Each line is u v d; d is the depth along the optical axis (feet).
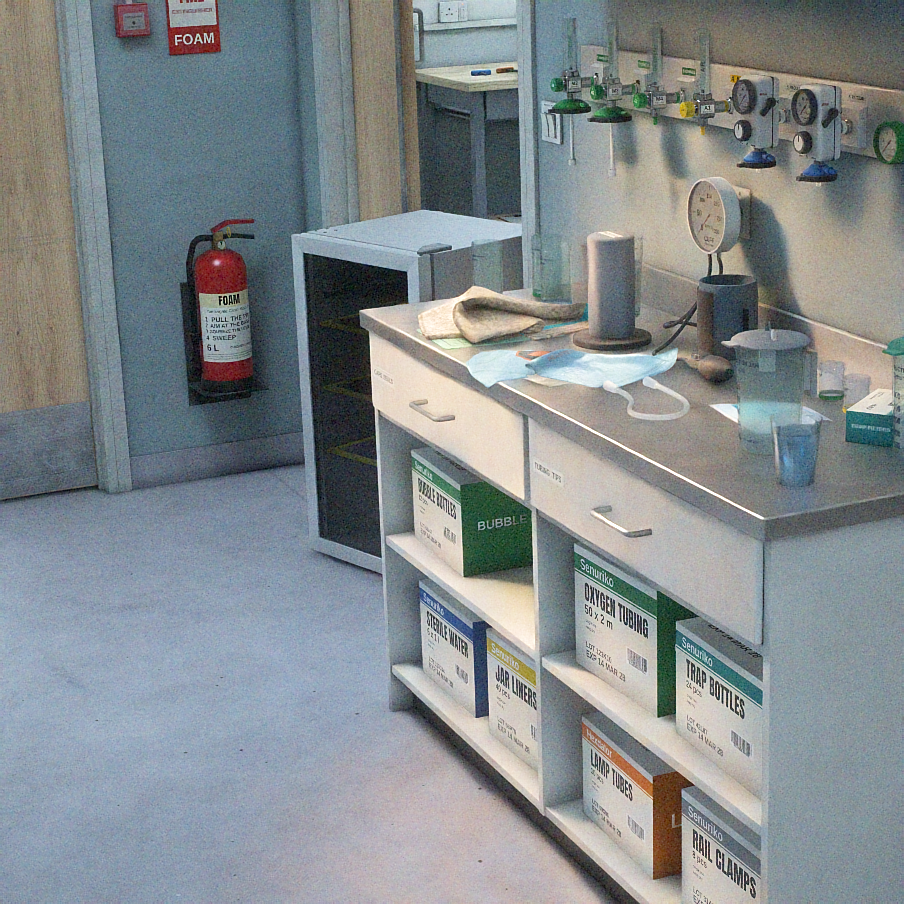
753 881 9.689
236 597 16.067
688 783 10.611
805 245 11.100
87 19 17.636
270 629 15.365
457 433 11.819
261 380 19.233
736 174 11.663
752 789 9.538
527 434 10.958
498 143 28.276
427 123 27.427
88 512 18.349
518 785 11.892
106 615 15.780
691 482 9.203
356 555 16.539
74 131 17.915
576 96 13.404
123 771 13.024
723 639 9.813
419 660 13.752
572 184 13.655
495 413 11.250
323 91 17.889
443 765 12.942
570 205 13.731
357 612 15.649
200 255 18.379
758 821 9.274
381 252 15.411
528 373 11.201
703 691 9.886
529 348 11.816
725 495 8.983
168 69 18.087
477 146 26.030
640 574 9.990
